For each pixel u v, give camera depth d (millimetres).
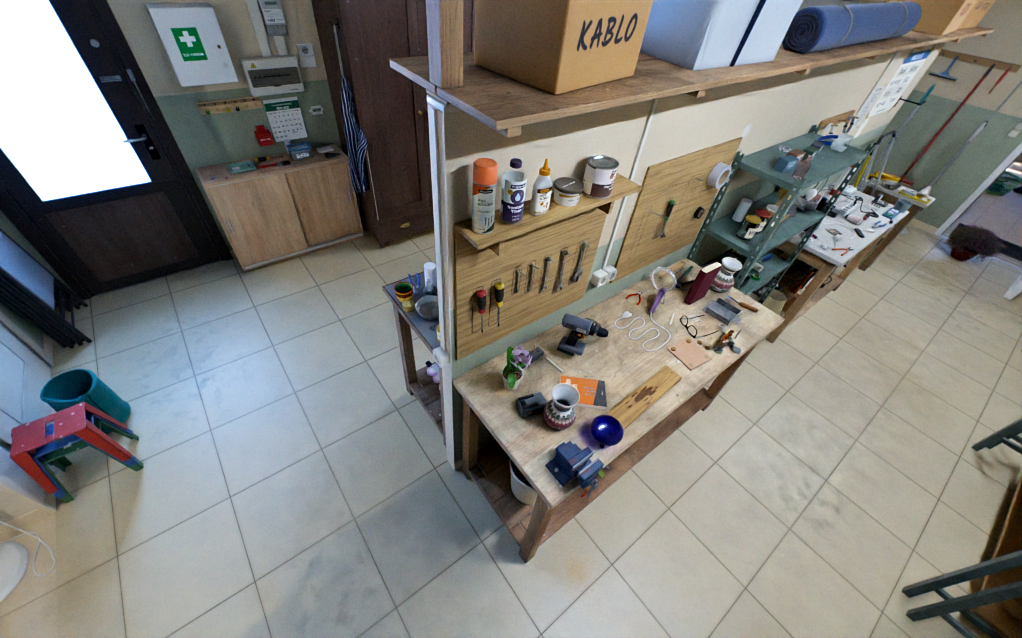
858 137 3286
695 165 1890
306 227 3477
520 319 1772
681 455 2555
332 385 2704
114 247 2974
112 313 2982
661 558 2127
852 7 1723
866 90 2726
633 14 1038
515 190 1151
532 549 1910
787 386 3027
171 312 3036
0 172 2424
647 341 1999
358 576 1959
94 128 2560
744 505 2363
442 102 985
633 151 1553
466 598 1933
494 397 1697
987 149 4329
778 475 2514
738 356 1982
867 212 3247
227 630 1778
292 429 2462
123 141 2624
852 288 3979
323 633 1798
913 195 3696
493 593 1956
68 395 2281
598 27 973
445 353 1646
